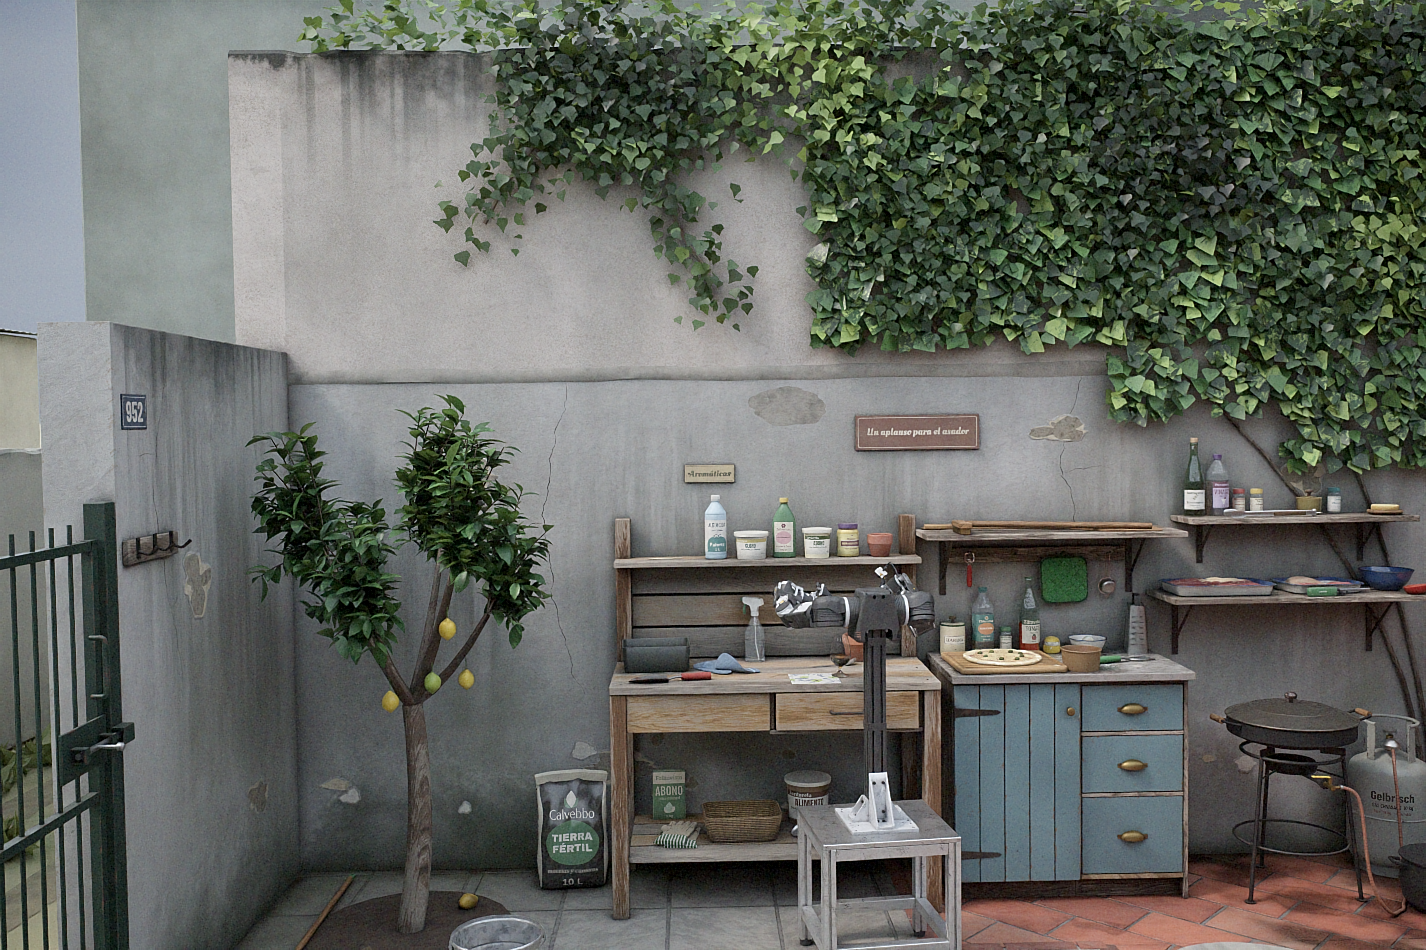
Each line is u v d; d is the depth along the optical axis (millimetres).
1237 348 4921
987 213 4921
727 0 4897
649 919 4480
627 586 4917
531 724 5001
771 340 4957
